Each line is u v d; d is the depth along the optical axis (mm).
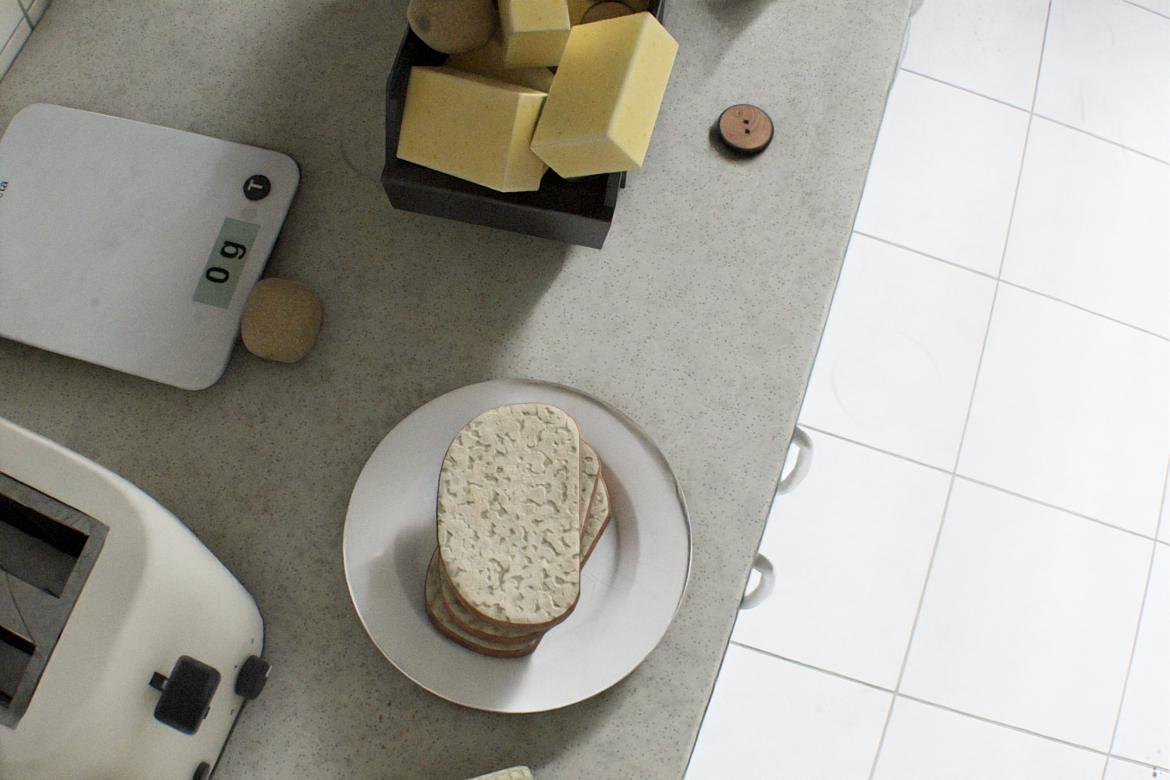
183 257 837
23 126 874
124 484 607
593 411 805
